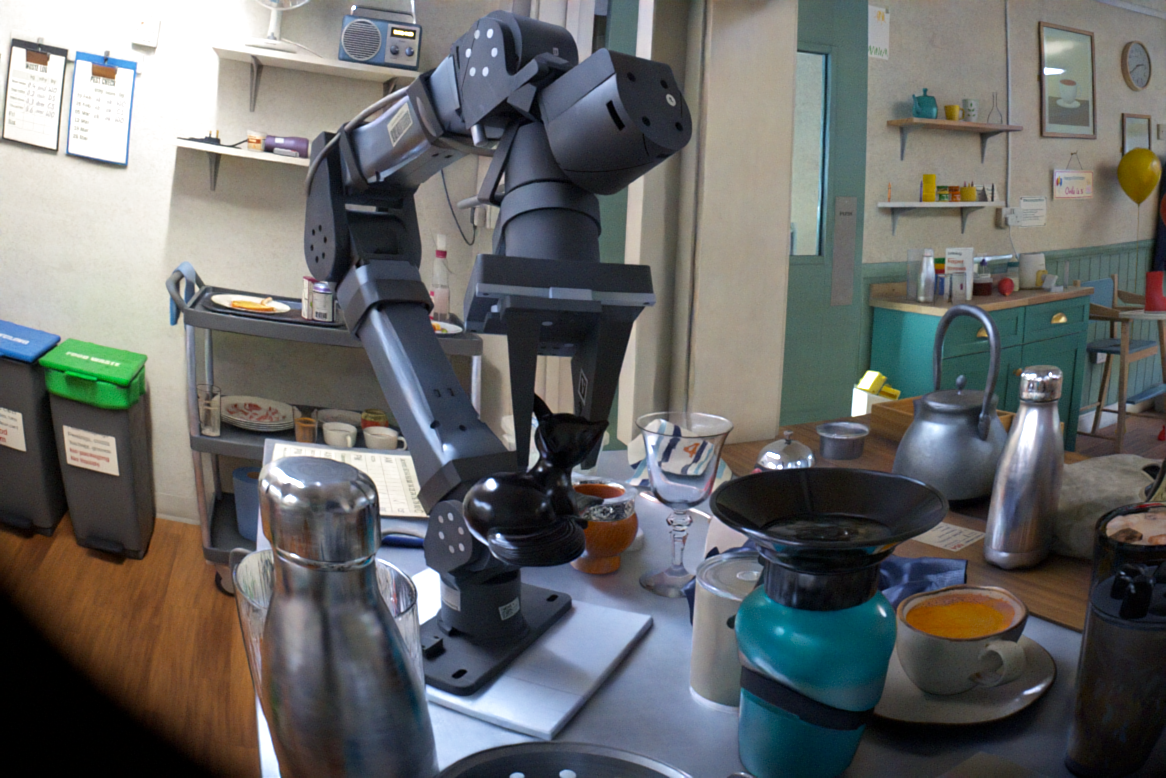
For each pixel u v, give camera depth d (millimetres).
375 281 583
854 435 1026
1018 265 3217
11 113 1866
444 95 555
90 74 2025
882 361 2992
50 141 1923
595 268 447
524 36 519
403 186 634
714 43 1229
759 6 1275
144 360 1849
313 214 624
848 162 2387
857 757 330
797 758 304
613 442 1938
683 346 1141
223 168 2207
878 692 317
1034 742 311
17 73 1897
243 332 1696
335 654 193
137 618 1181
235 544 1596
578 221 472
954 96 3519
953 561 565
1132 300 3505
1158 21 4402
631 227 1172
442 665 398
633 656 475
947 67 3530
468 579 451
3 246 1780
